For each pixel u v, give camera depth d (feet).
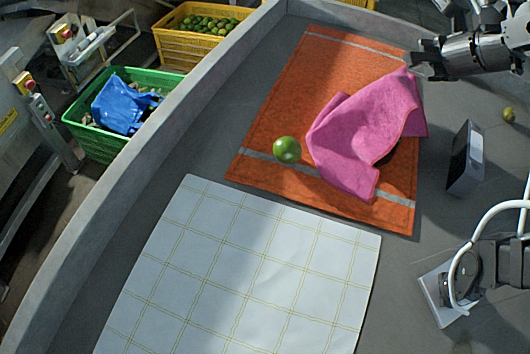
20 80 2.694
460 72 0.951
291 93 1.946
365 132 1.565
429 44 1.051
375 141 1.522
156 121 1.536
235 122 1.826
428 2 8.599
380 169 1.616
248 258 1.374
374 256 1.363
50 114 3.397
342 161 1.637
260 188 1.569
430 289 1.219
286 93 1.945
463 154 1.456
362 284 1.292
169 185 1.593
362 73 2.086
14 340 0.908
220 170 1.639
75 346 1.123
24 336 0.930
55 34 3.004
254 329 1.200
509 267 0.750
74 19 3.318
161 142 1.583
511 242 0.740
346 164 1.628
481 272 0.891
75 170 4.447
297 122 1.803
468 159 1.366
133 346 1.146
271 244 1.410
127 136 3.860
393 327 1.176
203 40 4.875
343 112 1.589
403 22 2.231
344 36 2.384
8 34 3.229
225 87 2.006
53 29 3.031
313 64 2.130
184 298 1.273
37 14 3.606
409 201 1.505
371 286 1.285
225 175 1.604
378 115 1.447
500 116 1.937
